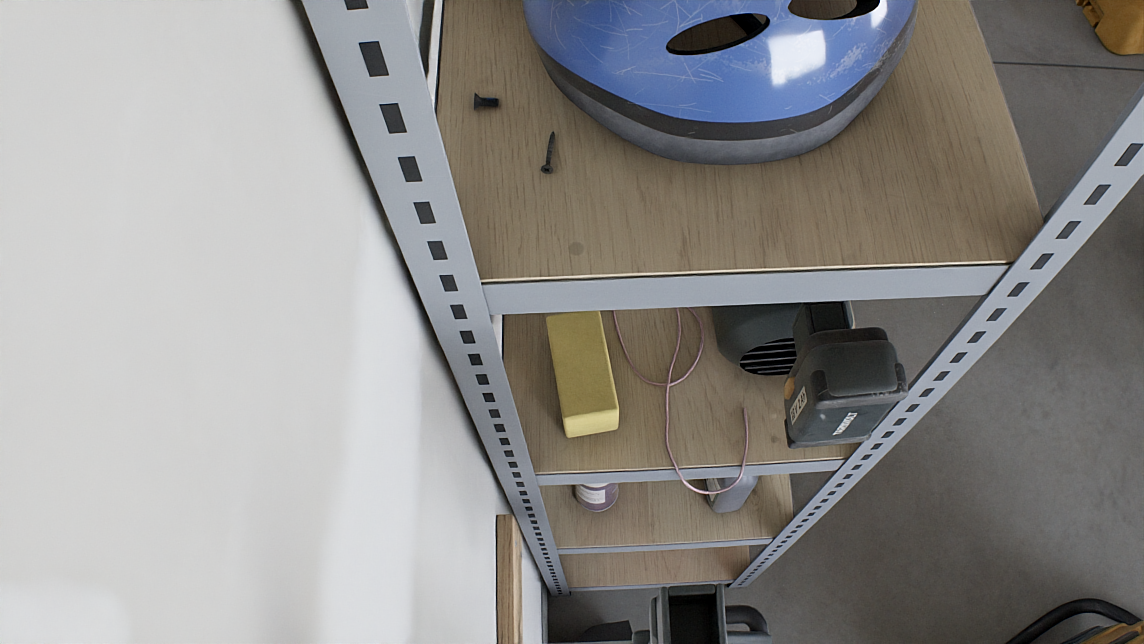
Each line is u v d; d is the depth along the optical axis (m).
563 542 1.282
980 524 1.777
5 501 0.145
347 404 0.394
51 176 0.166
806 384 0.659
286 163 0.321
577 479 0.914
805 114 0.510
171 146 0.224
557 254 0.519
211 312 0.249
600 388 0.869
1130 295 1.995
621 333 0.959
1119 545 1.735
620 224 0.526
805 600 1.729
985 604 1.703
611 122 0.532
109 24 0.188
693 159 0.539
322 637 0.331
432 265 0.484
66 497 0.166
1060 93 2.268
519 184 0.540
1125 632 1.415
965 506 1.795
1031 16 2.396
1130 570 1.709
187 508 0.225
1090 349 1.938
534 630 1.411
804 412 0.670
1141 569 1.708
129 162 0.200
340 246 0.393
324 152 0.371
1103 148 0.393
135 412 0.200
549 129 0.557
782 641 1.695
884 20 0.491
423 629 0.531
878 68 0.515
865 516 1.798
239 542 0.259
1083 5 2.408
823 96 0.503
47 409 0.162
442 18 0.605
